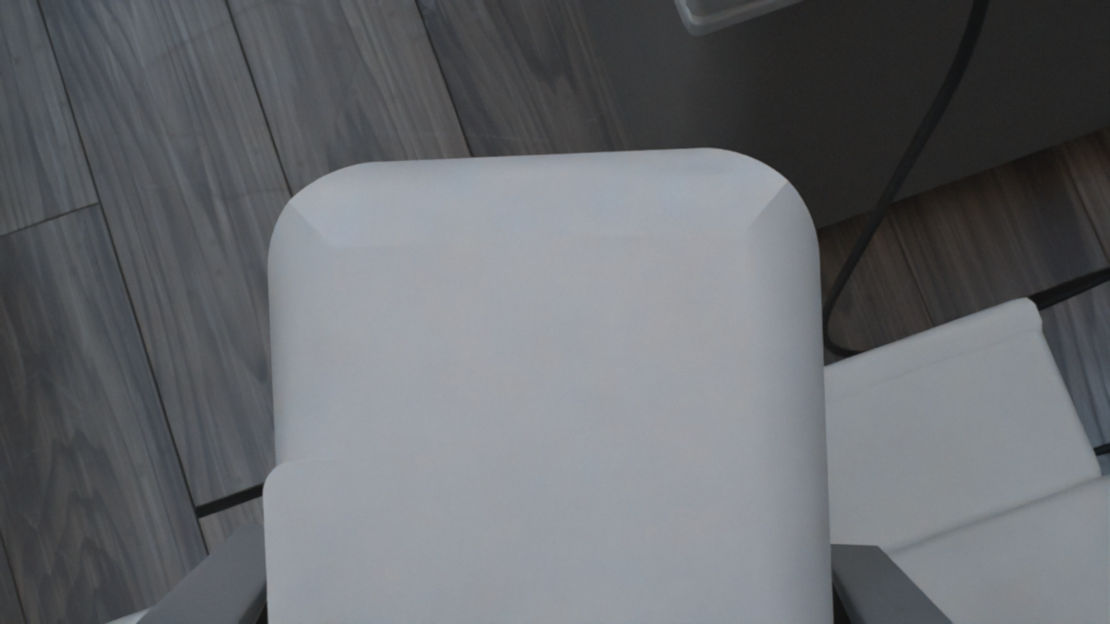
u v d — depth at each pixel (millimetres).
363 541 112
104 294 1289
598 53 1316
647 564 112
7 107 1324
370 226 112
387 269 112
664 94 943
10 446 1267
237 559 131
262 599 124
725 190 112
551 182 113
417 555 112
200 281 1289
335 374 112
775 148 916
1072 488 381
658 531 112
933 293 1267
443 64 1318
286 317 113
